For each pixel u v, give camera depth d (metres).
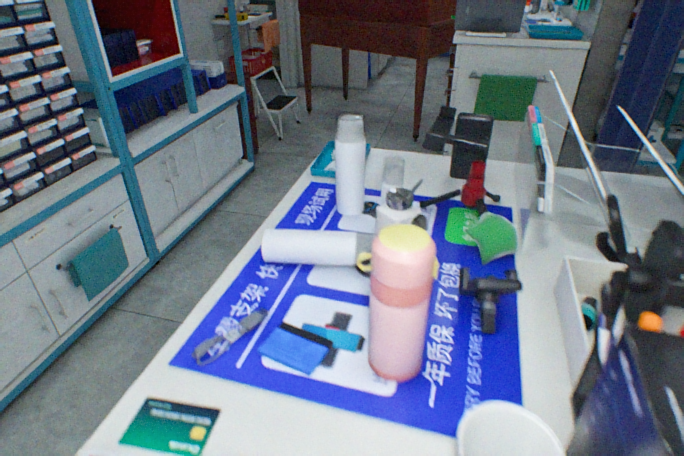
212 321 0.554
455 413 0.443
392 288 0.405
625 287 0.416
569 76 1.698
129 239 1.780
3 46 1.267
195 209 2.250
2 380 1.328
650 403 0.260
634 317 0.427
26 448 1.251
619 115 1.635
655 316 0.365
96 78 1.500
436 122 0.738
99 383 1.437
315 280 0.621
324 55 4.308
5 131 1.300
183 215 2.201
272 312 0.567
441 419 0.437
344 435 0.427
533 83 1.691
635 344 0.298
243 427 0.435
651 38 1.480
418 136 3.176
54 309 1.475
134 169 1.741
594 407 0.345
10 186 1.387
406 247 0.391
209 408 0.452
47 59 1.410
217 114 2.333
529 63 1.712
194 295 1.799
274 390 0.467
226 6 2.955
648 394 0.265
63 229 1.466
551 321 0.555
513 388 0.468
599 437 0.325
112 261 1.631
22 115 1.344
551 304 0.582
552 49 1.666
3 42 1.271
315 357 0.498
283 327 0.538
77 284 1.536
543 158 0.632
